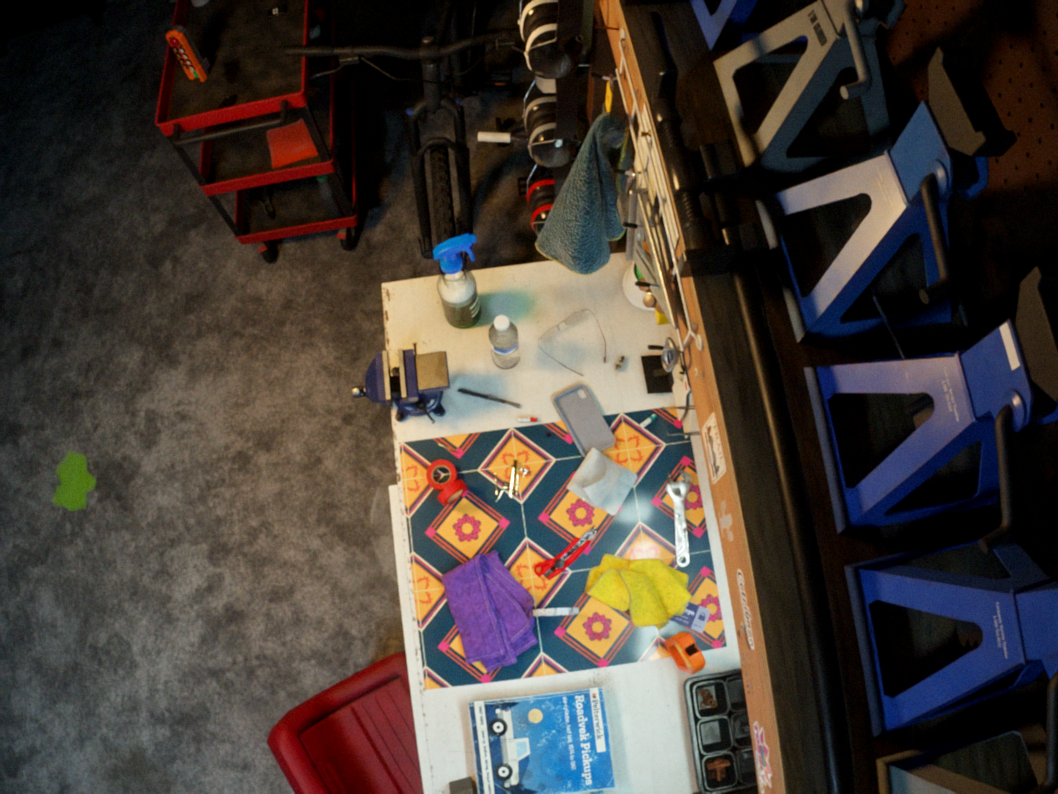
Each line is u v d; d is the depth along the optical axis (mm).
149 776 2282
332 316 2764
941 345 757
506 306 1779
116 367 2728
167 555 2514
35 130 3110
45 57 3261
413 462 1675
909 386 626
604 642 1554
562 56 1081
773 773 669
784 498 685
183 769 2292
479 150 2961
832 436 713
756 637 700
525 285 1794
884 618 677
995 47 653
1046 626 473
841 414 737
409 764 1910
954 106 518
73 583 2484
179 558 2511
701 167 782
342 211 2667
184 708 2357
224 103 2028
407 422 1702
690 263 749
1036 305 465
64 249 2896
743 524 709
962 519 702
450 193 2086
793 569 694
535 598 1584
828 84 725
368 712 1955
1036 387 491
